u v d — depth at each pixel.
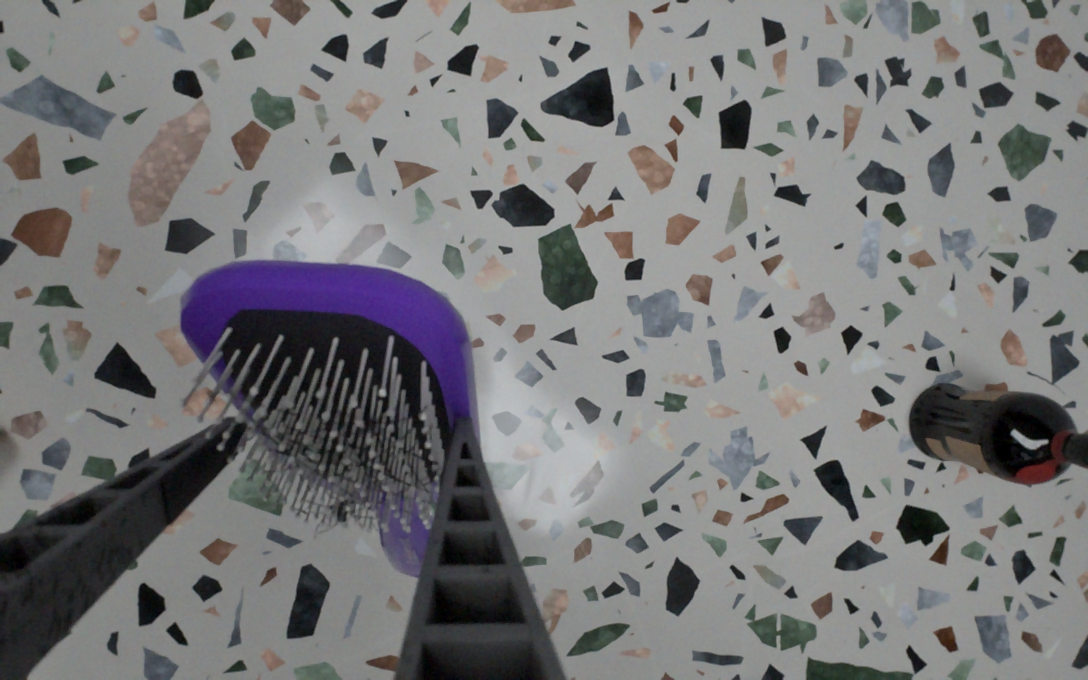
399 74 0.406
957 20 0.452
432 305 0.135
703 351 0.429
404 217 0.406
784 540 0.435
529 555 0.415
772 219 0.435
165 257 0.389
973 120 0.453
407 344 0.140
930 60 0.449
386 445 0.160
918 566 0.447
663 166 0.426
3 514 0.378
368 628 0.403
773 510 0.434
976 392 0.409
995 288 0.455
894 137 0.446
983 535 0.453
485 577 0.096
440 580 0.096
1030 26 0.459
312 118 0.400
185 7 0.391
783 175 0.436
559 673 0.076
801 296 0.437
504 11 0.414
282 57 0.398
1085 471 0.462
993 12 0.455
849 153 0.442
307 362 0.134
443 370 0.149
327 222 0.401
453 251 0.410
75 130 0.384
